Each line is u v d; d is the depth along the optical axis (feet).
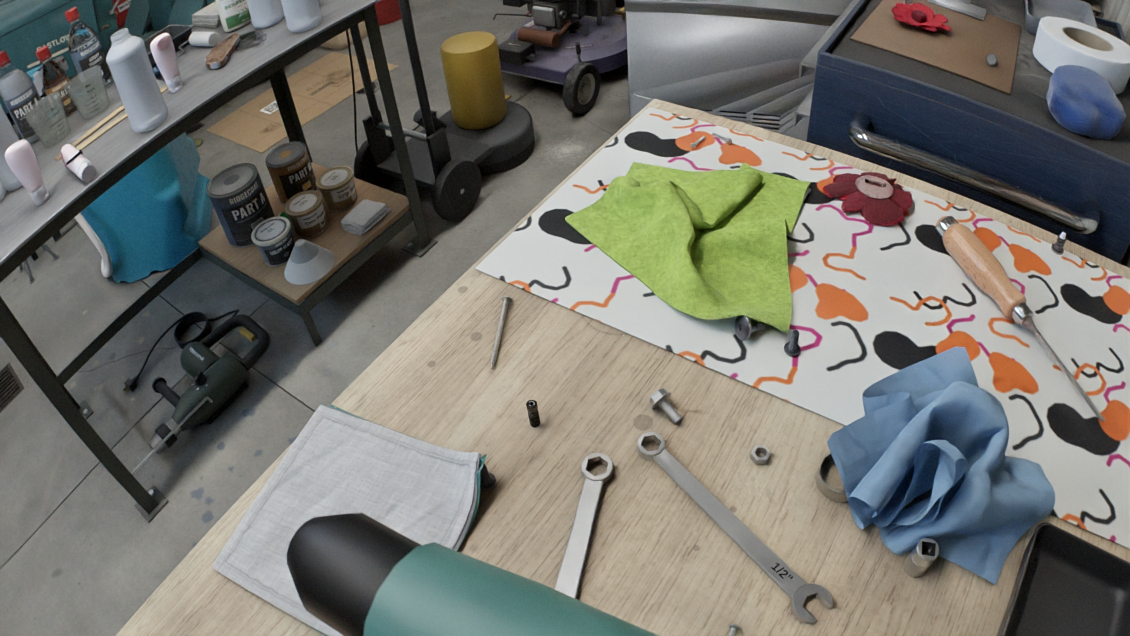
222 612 1.392
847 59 2.527
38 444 5.427
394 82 9.648
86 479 5.132
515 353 1.891
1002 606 1.245
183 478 5.131
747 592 1.371
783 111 6.962
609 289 2.023
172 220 6.699
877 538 1.417
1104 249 2.247
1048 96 2.369
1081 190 2.181
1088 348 1.699
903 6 2.887
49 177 3.745
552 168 7.691
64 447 5.393
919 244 2.065
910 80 2.404
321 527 0.725
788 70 6.611
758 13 6.238
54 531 4.743
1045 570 1.273
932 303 1.884
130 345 6.289
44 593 4.322
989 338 1.770
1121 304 1.805
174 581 1.445
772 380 1.747
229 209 5.944
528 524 1.532
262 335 5.893
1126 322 1.750
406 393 1.821
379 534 0.725
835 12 6.091
